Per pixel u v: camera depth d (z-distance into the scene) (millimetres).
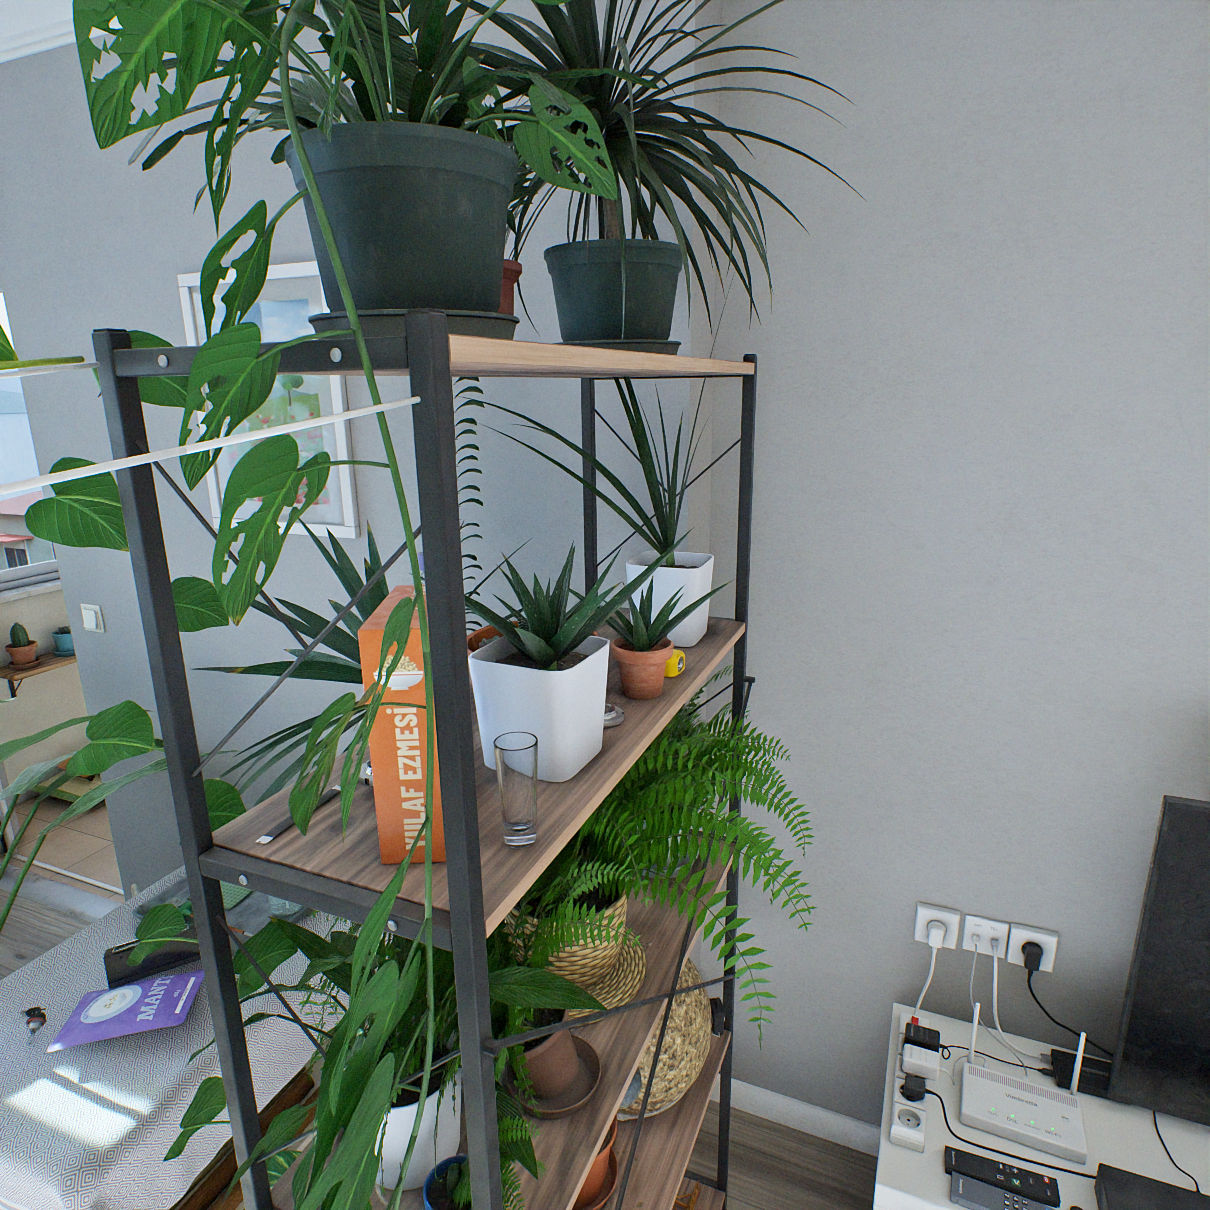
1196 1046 1374
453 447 517
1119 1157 1390
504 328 674
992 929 1641
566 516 1624
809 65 1392
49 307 2071
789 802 1317
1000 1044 1631
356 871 683
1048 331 1350
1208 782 1425
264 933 913
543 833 737
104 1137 1290
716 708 1774
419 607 517
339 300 643
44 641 3617
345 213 607
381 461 1773
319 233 632
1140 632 1408
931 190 1366
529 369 710
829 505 1566
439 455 505
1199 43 1185
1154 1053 1405
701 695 1739
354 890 659
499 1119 784
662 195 1011
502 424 1630
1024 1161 1386
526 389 1588
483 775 849
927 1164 1383
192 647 2182
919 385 1449
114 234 1919
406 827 682
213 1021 767
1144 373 1312
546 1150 903
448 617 533
